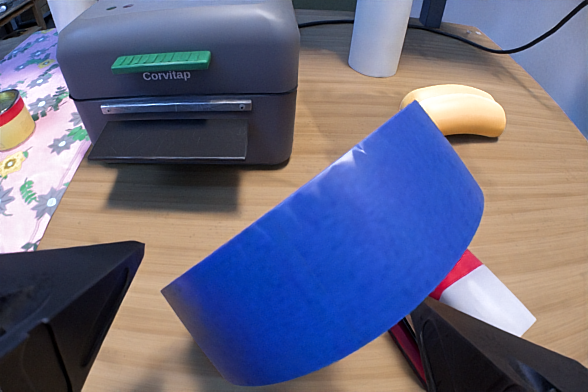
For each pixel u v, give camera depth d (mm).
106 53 214
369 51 383
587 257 188
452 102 283
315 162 297
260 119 250
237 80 226
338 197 64
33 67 507
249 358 71
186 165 303
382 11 340
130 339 190
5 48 620
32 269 57
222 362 80
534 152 290
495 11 549
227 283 70
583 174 259
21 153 332
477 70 426
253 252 66
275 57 210
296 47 211
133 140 233
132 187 287
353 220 63
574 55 339
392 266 60
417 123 76
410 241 61
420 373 156
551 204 237
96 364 177
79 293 54
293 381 168
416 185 66
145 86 234
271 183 281
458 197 68
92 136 276
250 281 67
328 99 370
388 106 357
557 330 154
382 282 60
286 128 259
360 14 366
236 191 277
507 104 359
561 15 349
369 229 62
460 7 692
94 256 74
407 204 64
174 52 212
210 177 290
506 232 224
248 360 71
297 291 63
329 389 163
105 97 243
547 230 218
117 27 207
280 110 243
